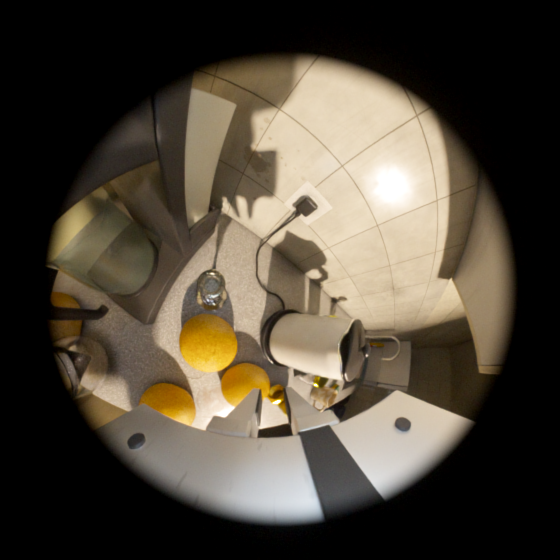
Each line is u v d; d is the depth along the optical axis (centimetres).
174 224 9.0
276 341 23.6
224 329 18.4
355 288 38.8
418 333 50.1
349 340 14.5
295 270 40.4
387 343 89.6
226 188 19.6
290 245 32.9
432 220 7.5
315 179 14.3
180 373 13.8
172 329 15.6
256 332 27.4
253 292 29.2
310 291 43.2
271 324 28.9
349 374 11.8
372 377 80.8
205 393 15.4
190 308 19.2
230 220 28.4
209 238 24.0
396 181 7.5
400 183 7.3
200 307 20.6
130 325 9.4
